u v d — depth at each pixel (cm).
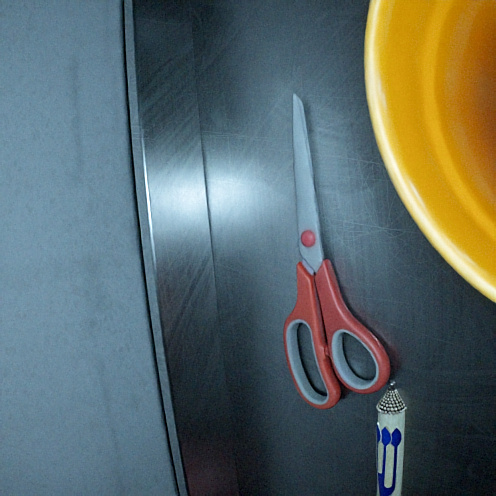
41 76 32.3
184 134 33.3
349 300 28.1
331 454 30.5
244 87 31.2
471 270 10.8
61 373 34.0
